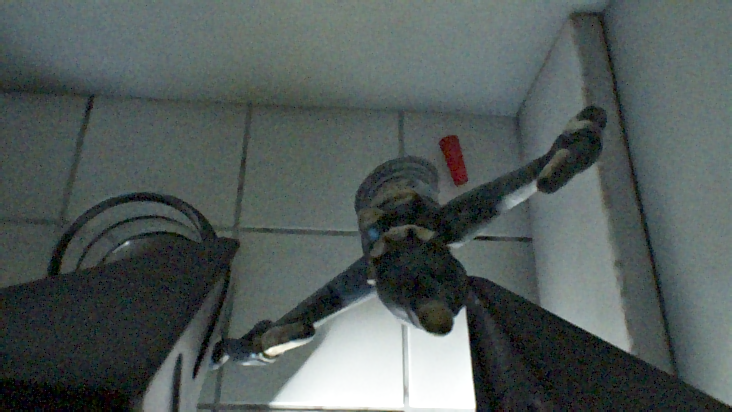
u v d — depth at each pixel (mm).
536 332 93
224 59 402
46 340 63
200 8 361
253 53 397
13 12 366
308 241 402
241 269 390
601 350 90
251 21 370
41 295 74
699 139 263
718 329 246
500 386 93
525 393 80
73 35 383
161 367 64
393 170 192
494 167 438
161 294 81
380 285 100
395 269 98
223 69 412
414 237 99
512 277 402
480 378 100
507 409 86
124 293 79
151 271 90
